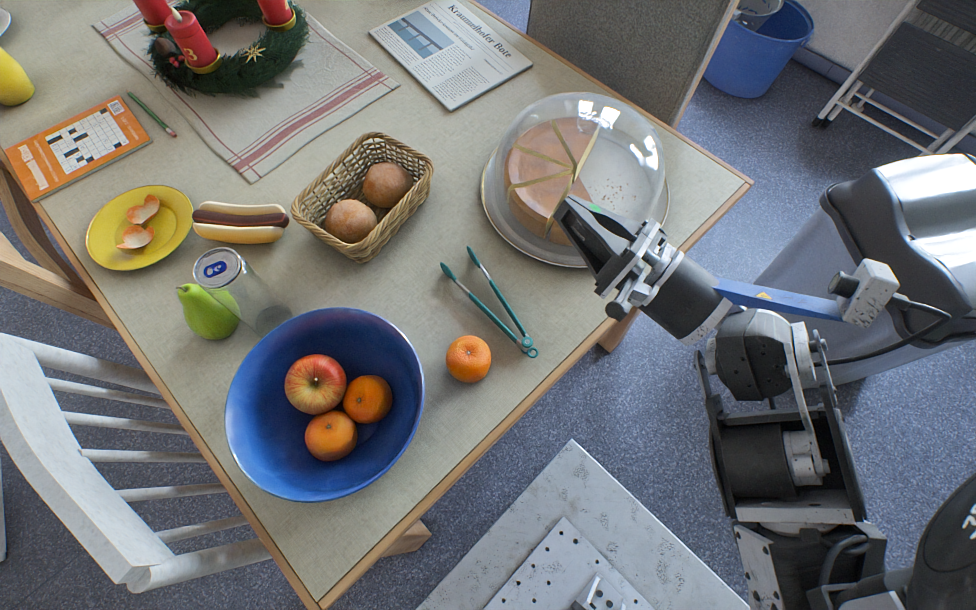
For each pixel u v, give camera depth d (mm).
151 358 678
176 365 673
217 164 830
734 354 362
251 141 849
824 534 340
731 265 1580
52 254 820
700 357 402
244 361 570
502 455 1331
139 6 846
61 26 995
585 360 1446
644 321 1498
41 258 793
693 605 770
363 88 902
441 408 642
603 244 360
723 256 1595
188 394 655
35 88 917
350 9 1006
